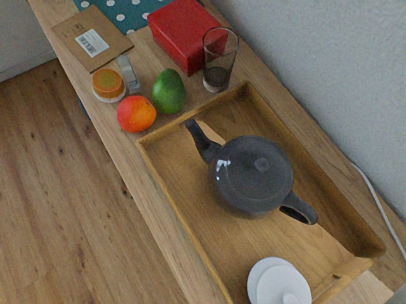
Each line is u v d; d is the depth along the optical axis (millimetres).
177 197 413
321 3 346
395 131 351
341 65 372
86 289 1053
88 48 520
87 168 1240
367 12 298
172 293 1056
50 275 1069
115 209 1173
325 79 415
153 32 505
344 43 347
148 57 521
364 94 363
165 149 443
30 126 1314
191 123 332
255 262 381
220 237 392
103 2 573
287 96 495
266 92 497
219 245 388
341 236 397
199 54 457
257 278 321
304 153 408
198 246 351
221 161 322
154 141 440
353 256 385
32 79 1418
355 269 350
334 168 444
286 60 478
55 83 1412
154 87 427
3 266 1077
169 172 428
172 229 401
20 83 1407
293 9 395
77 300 1038
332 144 460
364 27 311
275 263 329
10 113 1338
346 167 445
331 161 448
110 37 532
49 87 1402
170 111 437
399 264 390
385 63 312
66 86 1407
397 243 395
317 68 418
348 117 415
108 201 1185
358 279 381
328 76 406
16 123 1318
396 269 387
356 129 414
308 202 415
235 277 373
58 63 1462
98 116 469
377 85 337
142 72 507
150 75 505
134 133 459
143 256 1104
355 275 343
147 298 1047
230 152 323
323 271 379
